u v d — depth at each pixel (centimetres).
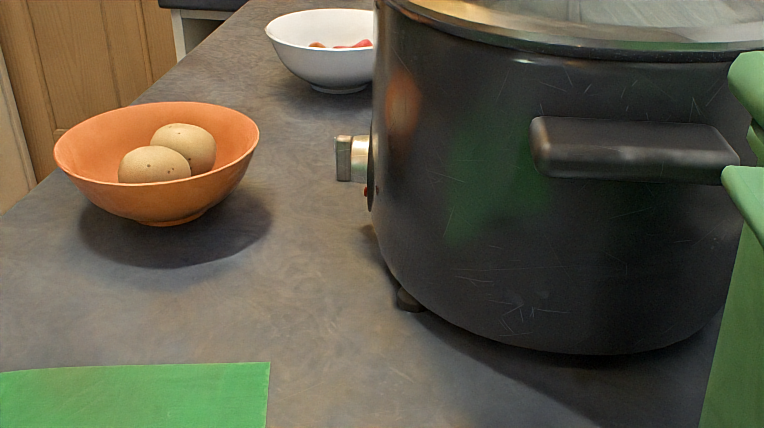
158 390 35.9
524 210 32.9
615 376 37.6
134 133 54.5
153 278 44.4
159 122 55.2
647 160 27.1
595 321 35.3
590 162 27.3
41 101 219.0
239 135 53.4
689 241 33.4
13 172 223.5
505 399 36.0
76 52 210.2
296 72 70.2
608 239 32.8
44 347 38.7
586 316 35.2
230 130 54.2
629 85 28.9
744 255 20.1
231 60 81.3
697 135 28.4
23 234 48.5
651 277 34.0
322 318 41.3
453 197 34.7
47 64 213.4
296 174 57.0
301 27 77.2
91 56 210.3
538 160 27.6
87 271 44.9
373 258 46.8
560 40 28.6
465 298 37.0
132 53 207.1
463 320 38.1
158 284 43.9
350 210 52.2
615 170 27.3
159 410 34.8
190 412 34.7
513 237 33.8
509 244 34.1
